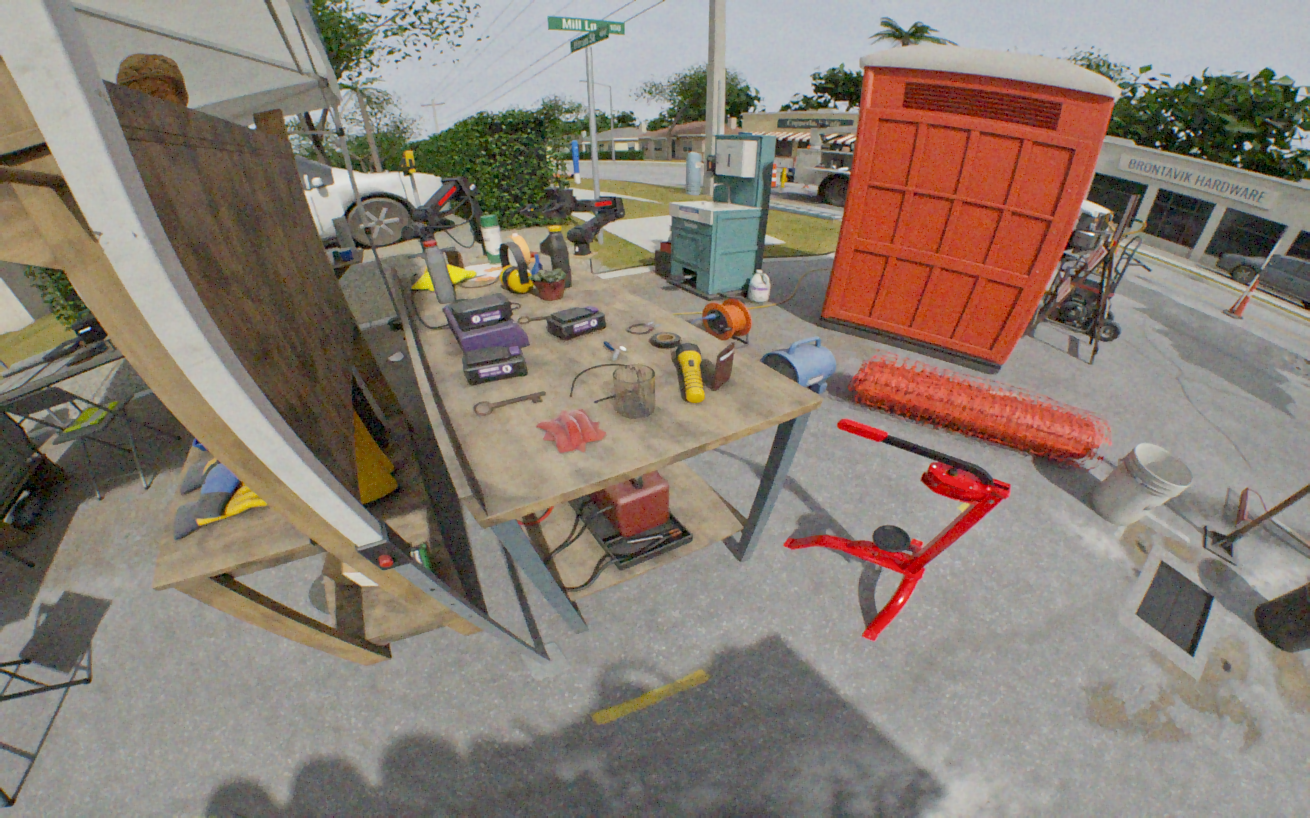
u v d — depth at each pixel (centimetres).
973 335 226.5
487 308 89.8
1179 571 103.9
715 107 684.0
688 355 86.4
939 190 186.0
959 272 209.0
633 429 72.7
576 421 72.1
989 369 233.8
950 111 153.8
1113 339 280.4
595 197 409.8
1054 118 127.0
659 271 382.8
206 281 38.9
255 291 55.3
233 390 24.4
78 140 9.8
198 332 20.8
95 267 23.1
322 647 79.3
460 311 87.3
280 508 52.3
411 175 209.0
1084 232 494.2
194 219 36.7
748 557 133.2
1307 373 253.1
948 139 164.5
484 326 92.7
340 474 66.5
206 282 38.9
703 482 137.2
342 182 371.0
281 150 84.3
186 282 19.9
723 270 315.9
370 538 40.5
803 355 200.4
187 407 37.0
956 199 183.1
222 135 45.1
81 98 8.6
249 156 58.7
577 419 72.5
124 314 27.4
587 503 128.3
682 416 75.6
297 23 74.0
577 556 112.6
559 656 104.4
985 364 233.6
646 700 93.4
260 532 58.3
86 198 11.9
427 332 107.7
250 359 47.5
